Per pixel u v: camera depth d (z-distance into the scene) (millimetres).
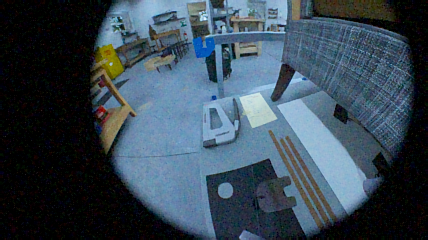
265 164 231
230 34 601
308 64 262
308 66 264
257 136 306
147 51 3421
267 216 123
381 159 147
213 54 1137
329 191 146
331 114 357
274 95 433
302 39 260
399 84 67
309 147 258
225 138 273
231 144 282
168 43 3943
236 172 213
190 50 3193
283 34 714
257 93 491
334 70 187
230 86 1301
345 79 165
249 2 6630
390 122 80
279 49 2923
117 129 477
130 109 710
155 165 450
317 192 152
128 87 1277
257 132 319
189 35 4156
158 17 3085
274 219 116
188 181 426
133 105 912
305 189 165
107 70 1412
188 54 2750
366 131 248
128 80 1522
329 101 423
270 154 255
